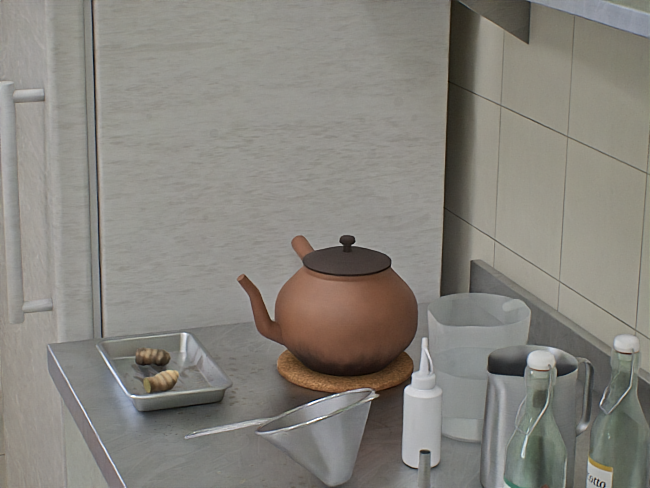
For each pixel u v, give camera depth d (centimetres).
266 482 179.0
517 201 226.4
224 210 226.4
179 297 227.8
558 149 213.5
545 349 179.8
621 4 148.5
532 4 216.8
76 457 217.1
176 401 198.3
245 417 196.4
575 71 207.2
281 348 219.2
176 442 189.1
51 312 227.2
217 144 223.3
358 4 224.6
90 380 207.3
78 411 201.1
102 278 223.4
